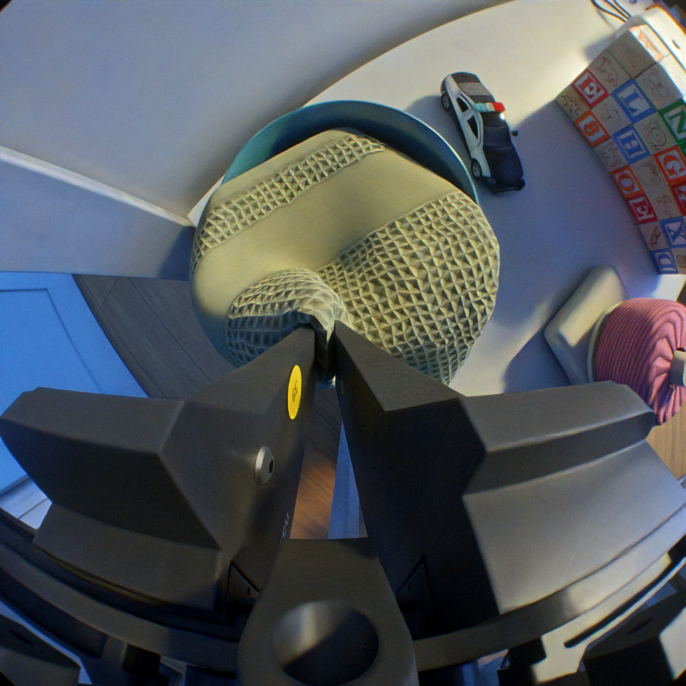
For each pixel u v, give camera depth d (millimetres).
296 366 61
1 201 61
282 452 54
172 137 143
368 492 58
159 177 165
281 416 53
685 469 201
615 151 149
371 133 147
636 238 182
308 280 103
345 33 147
